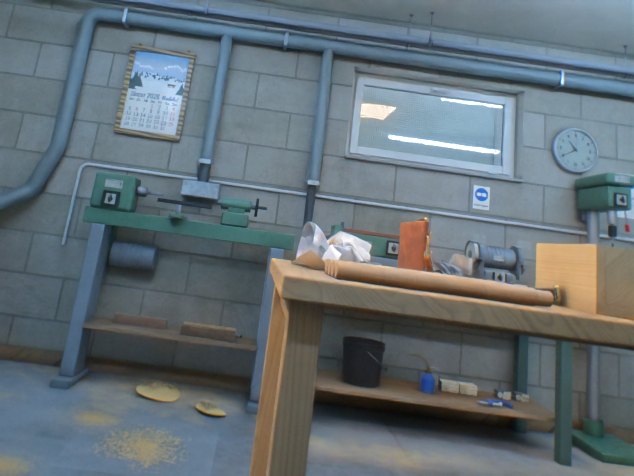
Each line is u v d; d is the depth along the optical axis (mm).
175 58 3825
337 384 2996
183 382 3340
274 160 3700
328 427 2901
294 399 926
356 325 3475
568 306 1154
